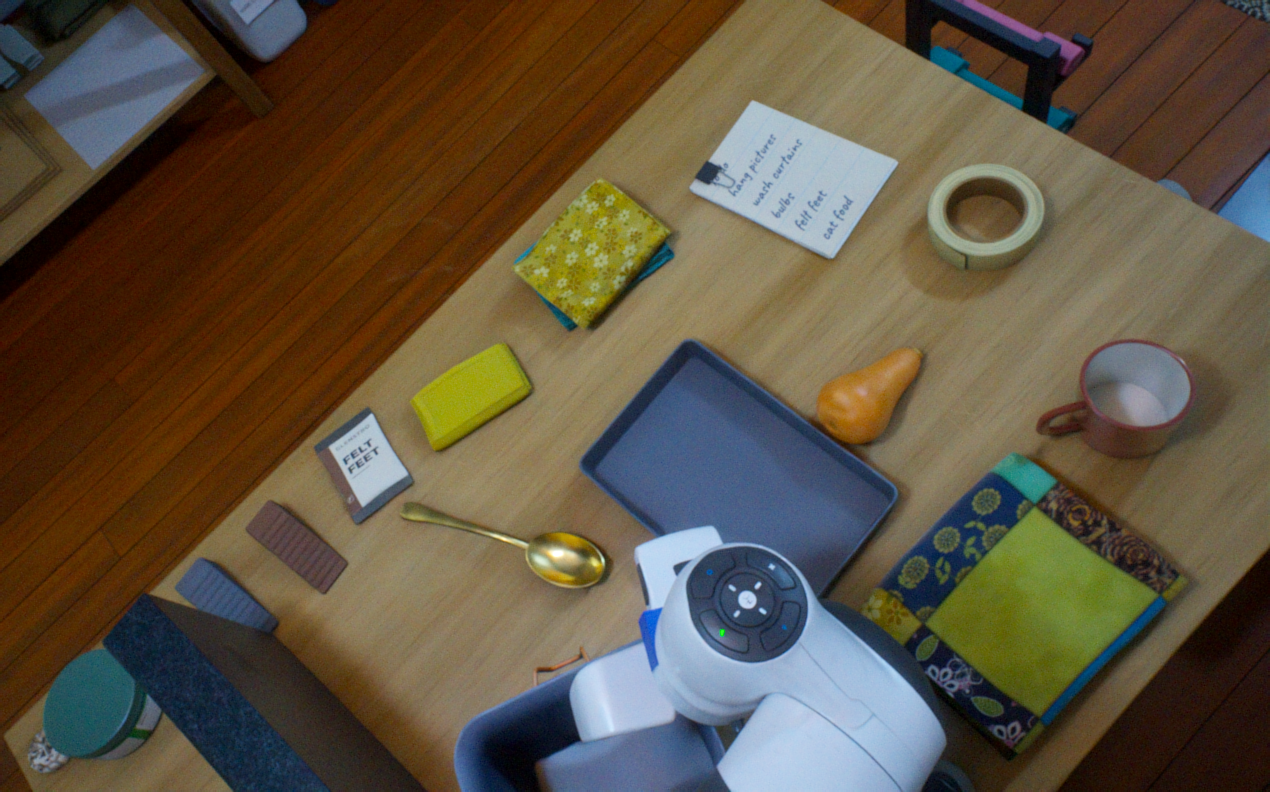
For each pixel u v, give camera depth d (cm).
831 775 66.0
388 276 227.0
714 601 67.7
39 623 214.9
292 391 221.5
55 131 243.8
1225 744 157.6
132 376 233.7
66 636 212.2
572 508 117.4
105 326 241.1
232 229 243.3
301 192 242.5
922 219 120.4
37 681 209.9
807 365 117.0
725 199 127.4
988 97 124.5
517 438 122.5
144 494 220.7
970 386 111.6
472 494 121.2
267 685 102.1
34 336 245.1
